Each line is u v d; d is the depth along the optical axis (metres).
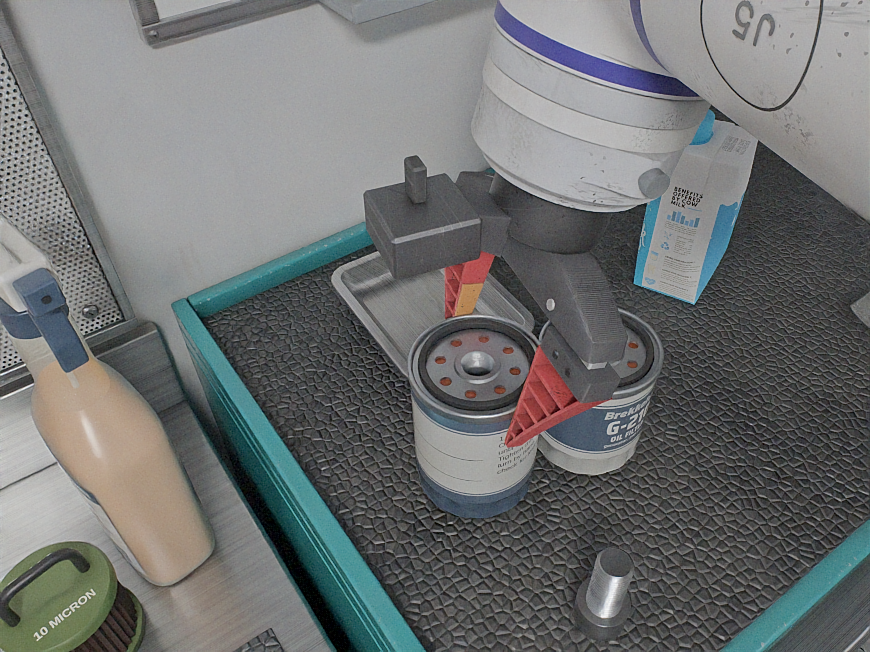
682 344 0.577
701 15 0.197
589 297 0.328
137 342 0.591
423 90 0.632
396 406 0.540
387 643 0.414
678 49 0.216
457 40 0.622
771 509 0.473
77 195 0.487
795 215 0.690
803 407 0.530
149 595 0.531
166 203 0.553
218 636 0.509
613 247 0.663
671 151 0.298
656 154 0.292
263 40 0.523
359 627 0.483
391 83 0.609
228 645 0.504
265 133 0.567
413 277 0.634
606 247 0.663
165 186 0.545
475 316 0.442
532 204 0.328
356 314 0.573
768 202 0.705
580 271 0.335
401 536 0.466
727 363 0.562
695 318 0.597
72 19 0.445
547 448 0.487
